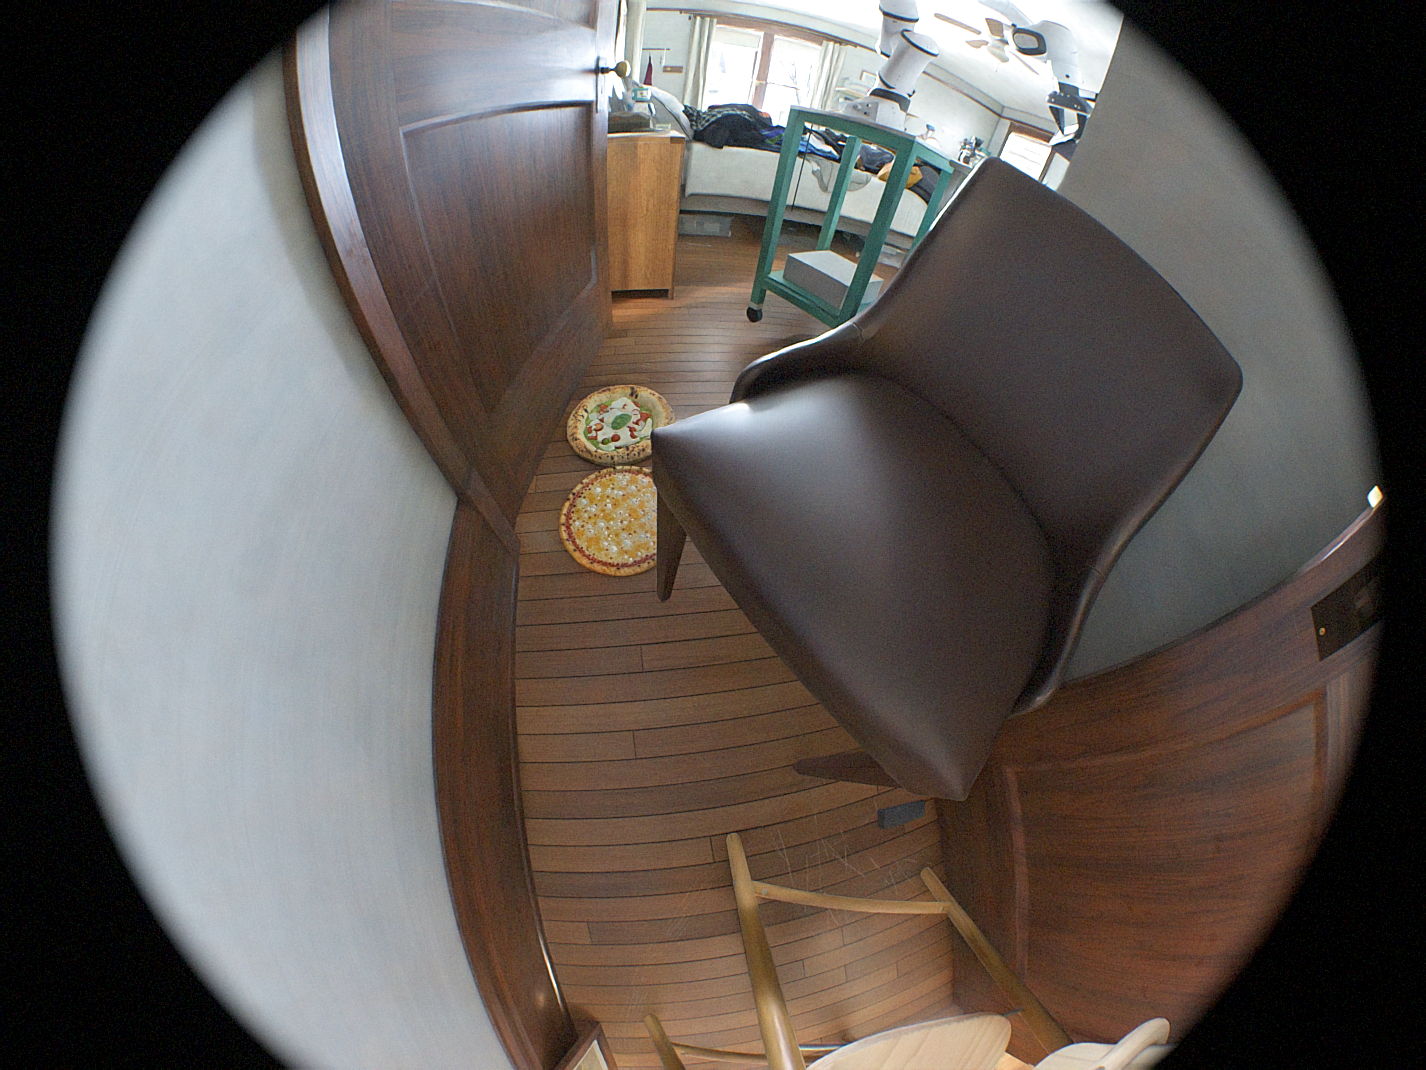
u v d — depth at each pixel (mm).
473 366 553
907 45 286
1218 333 134
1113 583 411
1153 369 219
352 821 196
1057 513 396
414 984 134
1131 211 179
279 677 164
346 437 273
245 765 97
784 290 1145
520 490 837
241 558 136
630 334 1241
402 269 294
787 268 1131
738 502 368
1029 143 1865
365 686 284
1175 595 288
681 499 410
